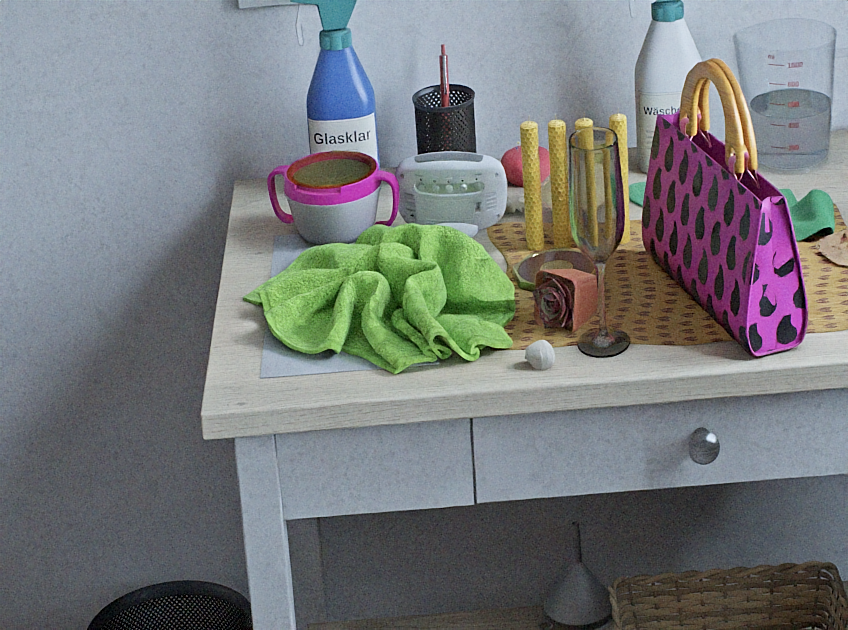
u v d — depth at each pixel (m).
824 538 3.351
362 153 2.958
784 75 3.113
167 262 3.195
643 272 2.790
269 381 2.625
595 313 2.697
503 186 2.907
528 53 3.099
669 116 2.752
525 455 2.632
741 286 2.558
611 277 2.785
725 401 2.612
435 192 2.900
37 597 3.370
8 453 3.291
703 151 2.646
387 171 3.121
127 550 3.346
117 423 3.277
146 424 3.278
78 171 3.149
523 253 2.862
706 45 3.098
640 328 2.663
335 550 3.349
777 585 3.100
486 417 2.616
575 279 2.652
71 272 3.199
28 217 3.171
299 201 2.888
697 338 2.629
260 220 3.014
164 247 3.188
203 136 3.134
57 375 3.251
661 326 2.664
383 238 2.741
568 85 3.114
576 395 2.568
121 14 3.075
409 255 2.724
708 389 2.567
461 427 2.622
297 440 2.625
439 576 3.365
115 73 3.102
